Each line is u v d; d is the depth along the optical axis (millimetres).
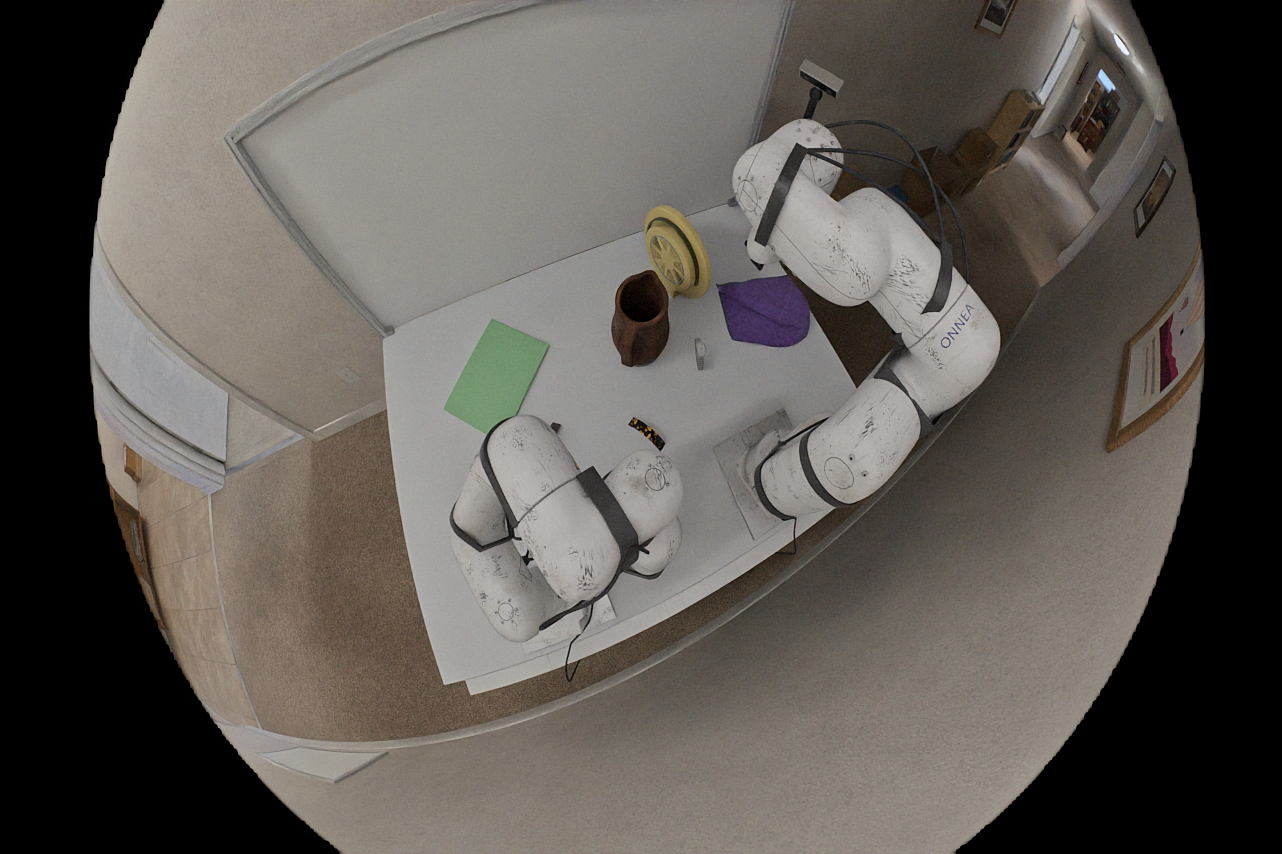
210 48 299
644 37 587
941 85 1671
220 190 520
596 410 777
